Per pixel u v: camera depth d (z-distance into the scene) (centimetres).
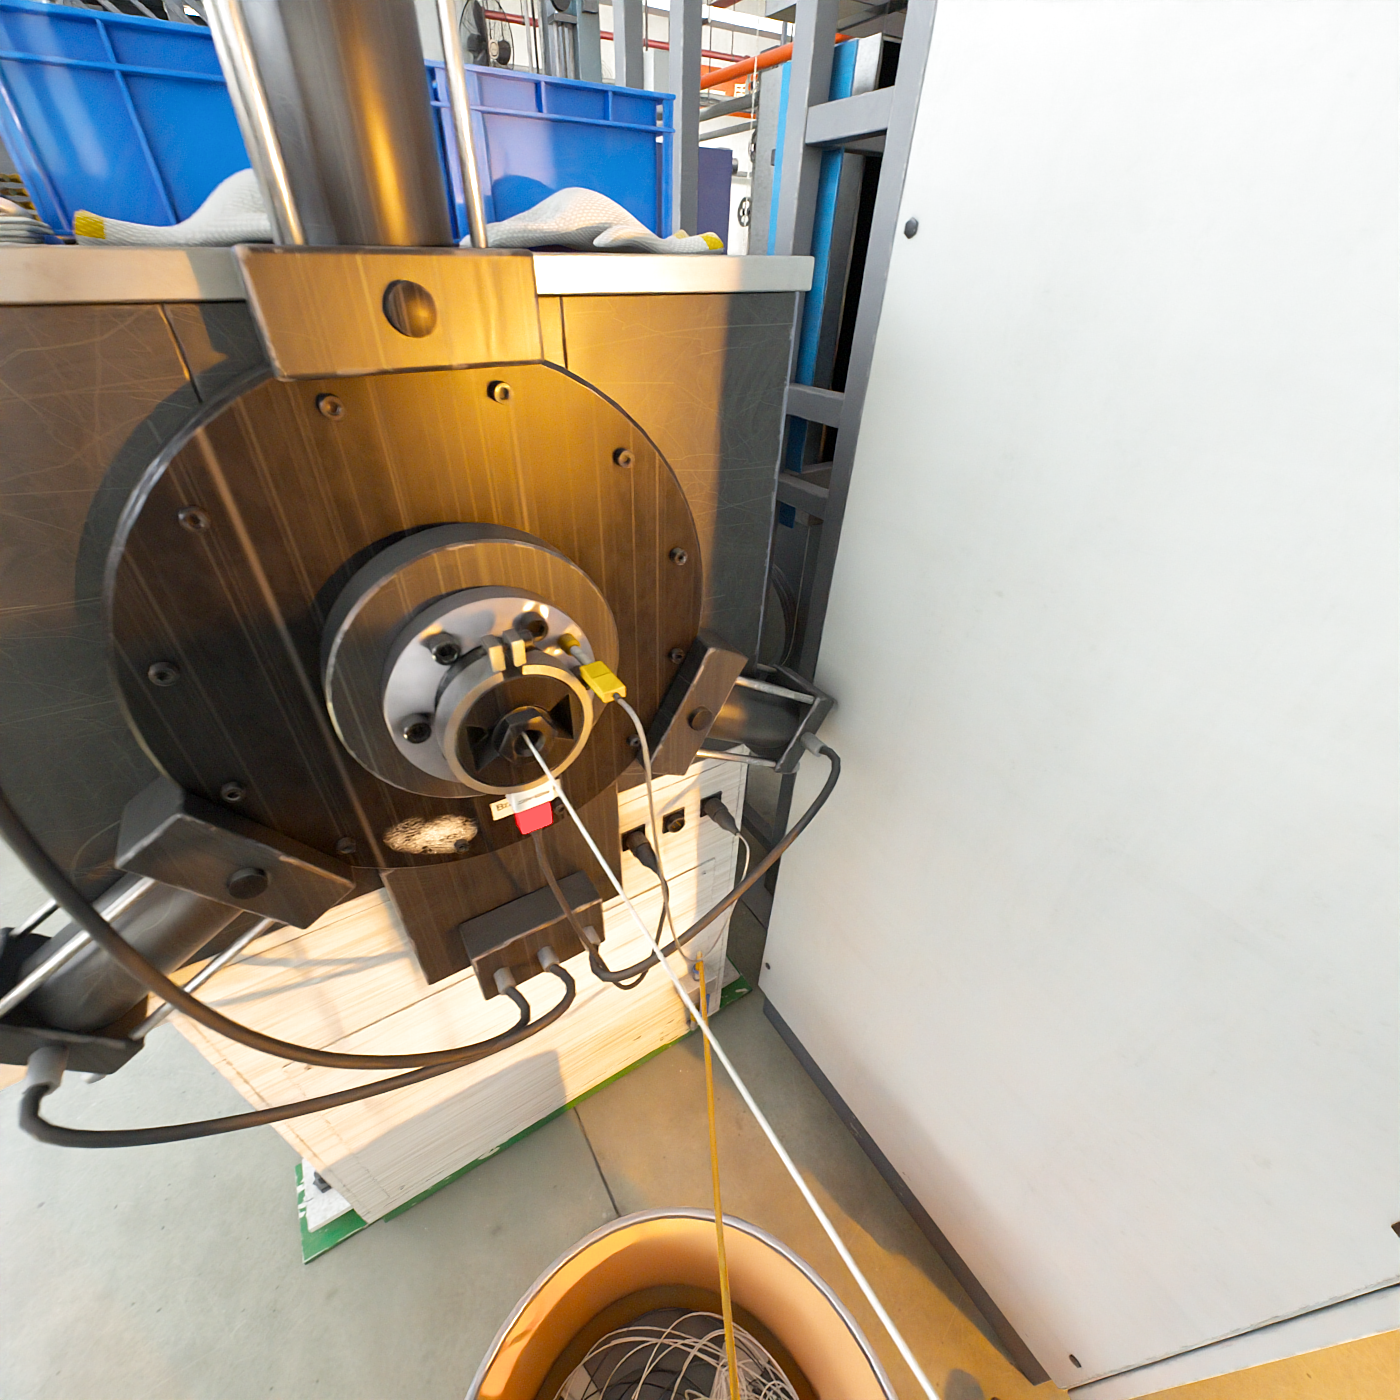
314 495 37.0
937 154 46.5
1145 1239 60.2
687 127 99.3
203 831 41.8
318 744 45.4
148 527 33.8
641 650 57.0
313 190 29.9
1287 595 36.9
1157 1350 63.1
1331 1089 42.7
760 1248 72.0
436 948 65.6
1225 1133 50.1
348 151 28.9
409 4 28.5
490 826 58.7
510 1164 107.0
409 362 33.9
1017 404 47.0
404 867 55.9
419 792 47.8
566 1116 113.1
